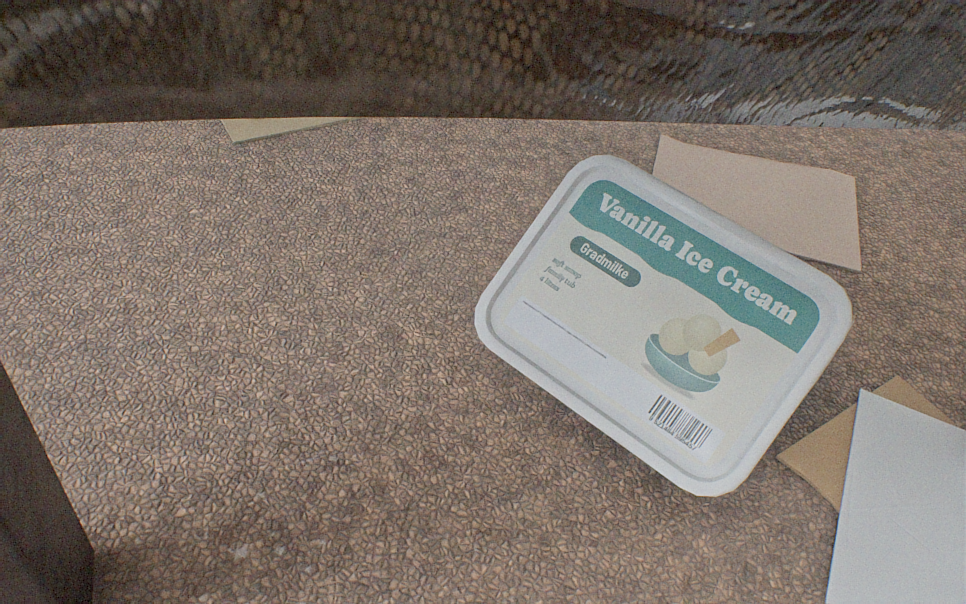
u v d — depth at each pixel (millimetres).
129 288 827
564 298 660
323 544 669
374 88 287
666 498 736
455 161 1026
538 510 713
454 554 677
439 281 884
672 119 334
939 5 322
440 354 816
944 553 722
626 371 633
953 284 980
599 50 301
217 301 829
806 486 762
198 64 263
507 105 308
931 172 1134
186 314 813
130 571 637
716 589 683
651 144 1100
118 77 256
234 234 895
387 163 1008
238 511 680
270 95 277
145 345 782
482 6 278
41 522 510
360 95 288
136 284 831
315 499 695
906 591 693
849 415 819
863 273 974
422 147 1037
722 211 1014
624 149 1085
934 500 759
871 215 1052
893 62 340
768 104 341
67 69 249
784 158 1115
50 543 524
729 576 692
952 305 955
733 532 721
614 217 662
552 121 1109
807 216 1027
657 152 1081
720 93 330
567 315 657
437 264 901
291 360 790
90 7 242
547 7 283
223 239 888
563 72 304
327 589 645
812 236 1002
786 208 1033
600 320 648
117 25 248
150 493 682
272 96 277
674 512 727
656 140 1108
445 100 299
